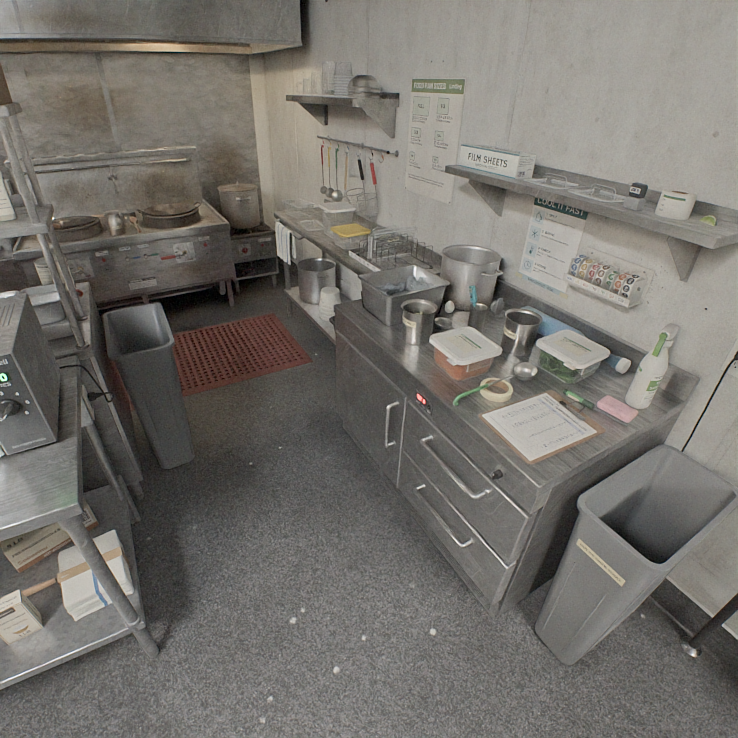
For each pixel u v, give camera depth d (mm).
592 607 1283
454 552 1562
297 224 3007
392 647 1560
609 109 1384
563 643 1465
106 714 1339
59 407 1282
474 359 1386
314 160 3437
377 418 1846
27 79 3037
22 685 1388
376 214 2737
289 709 1384
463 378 1445
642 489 1500
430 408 1445
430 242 2423
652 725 1346
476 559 1441
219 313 3787
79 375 1470
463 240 2183
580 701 1413
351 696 1422
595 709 1391
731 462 1338
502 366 1542
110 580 1206
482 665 1512
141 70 3373
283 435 2506
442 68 1981
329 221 3091
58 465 1087
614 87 1349
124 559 1494
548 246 1747
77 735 1283
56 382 1312
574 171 1558
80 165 3422
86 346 1569
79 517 1055
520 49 1600
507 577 1344
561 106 1529
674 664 1506
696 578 1535
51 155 3350
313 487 2190
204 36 2522
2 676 1195
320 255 3835
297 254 4340
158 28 2390
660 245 1366
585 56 1399
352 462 2343
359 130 2747
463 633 1607
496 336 1726
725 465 1356
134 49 3145
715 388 1252
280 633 1590
